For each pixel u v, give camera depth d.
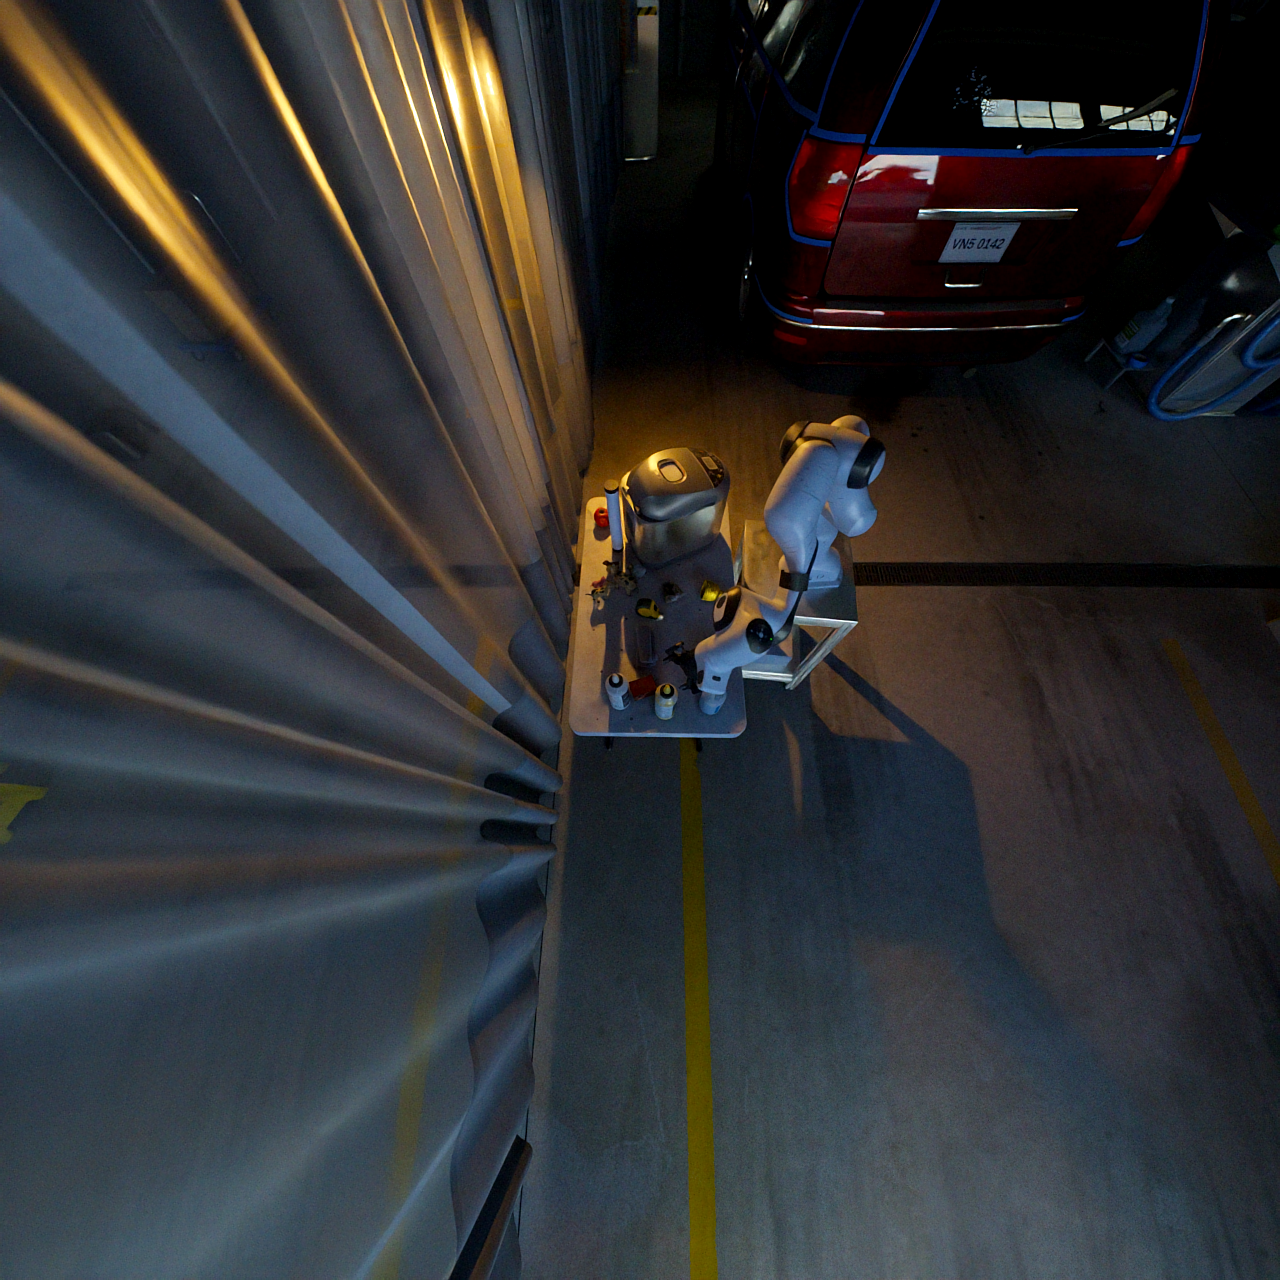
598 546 1.538
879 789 1.859
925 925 1.648
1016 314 2.173
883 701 2.015
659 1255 1.315
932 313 2.180
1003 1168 1.355
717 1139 1.426
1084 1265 1.249
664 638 1.379
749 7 2.955
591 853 1.810
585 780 1.933
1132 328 2.634
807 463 0.798
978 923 1.641
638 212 4.071
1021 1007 1.528
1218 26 1.427
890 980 1.583
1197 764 1.831
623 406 2.926
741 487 2.584
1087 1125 1.385
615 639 1.386
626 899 1.735
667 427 2.823
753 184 2.414
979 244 1.939
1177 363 2.473
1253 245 2.153
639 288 3.516
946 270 2.018
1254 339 2.209
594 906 1.730
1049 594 2.203
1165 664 2.022
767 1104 1.457
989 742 1.916
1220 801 1.766
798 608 1.426
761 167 2.245
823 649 1.608
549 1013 1.592
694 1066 1.509
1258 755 1.832
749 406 2.871
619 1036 1.554
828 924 1.666
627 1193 1.380
